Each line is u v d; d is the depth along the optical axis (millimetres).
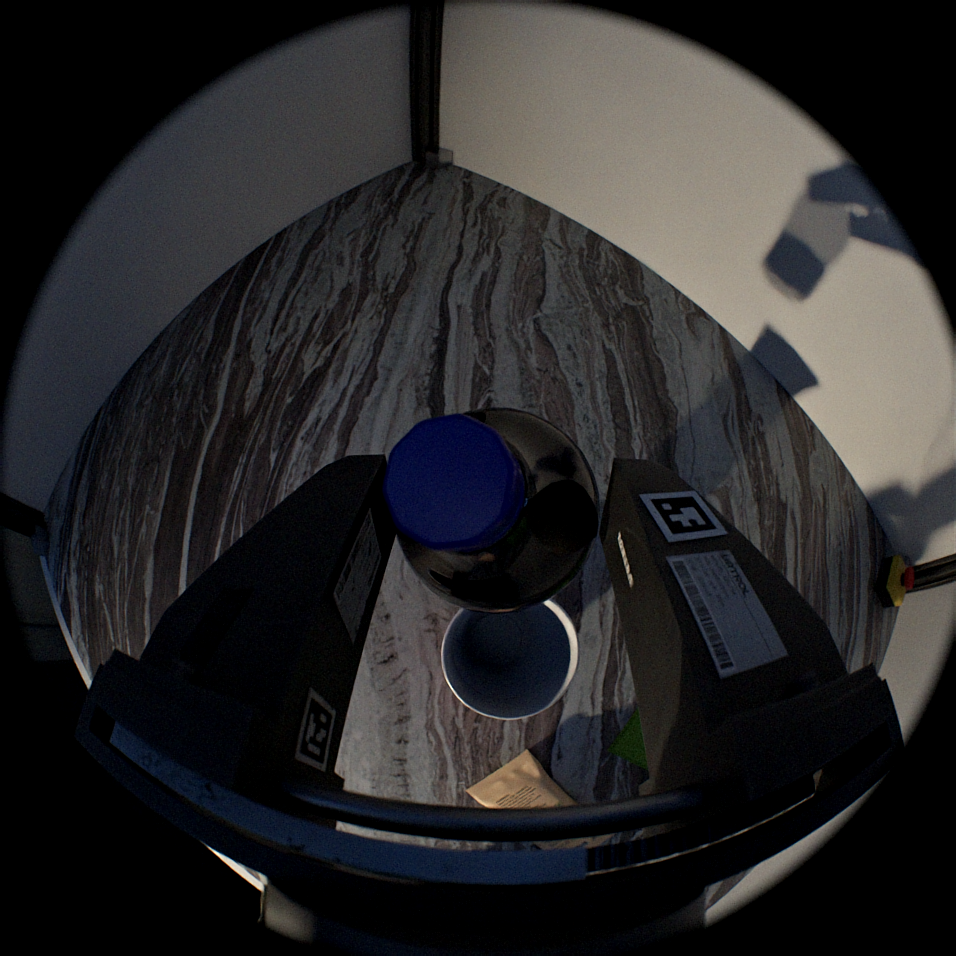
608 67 244
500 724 338
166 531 360
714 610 56
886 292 219
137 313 368
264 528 75
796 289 348
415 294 469
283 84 242
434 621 363
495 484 64
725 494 422
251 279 469
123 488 366
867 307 263
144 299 364
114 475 369
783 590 58
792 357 432
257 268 476
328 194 516
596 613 375
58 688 738
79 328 271
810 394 445
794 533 416
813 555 410
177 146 207
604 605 378
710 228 385
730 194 317
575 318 475
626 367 459
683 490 85
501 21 219
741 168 271
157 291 378
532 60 286
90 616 308
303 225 508
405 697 340
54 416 296
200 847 678
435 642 358
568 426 429
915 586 362
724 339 495
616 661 362
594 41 207
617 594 89
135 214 240
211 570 63
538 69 299
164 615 52
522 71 314
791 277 342
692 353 478
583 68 265
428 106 438
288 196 455
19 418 211
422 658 352
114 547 343
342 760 313
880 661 364
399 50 296
